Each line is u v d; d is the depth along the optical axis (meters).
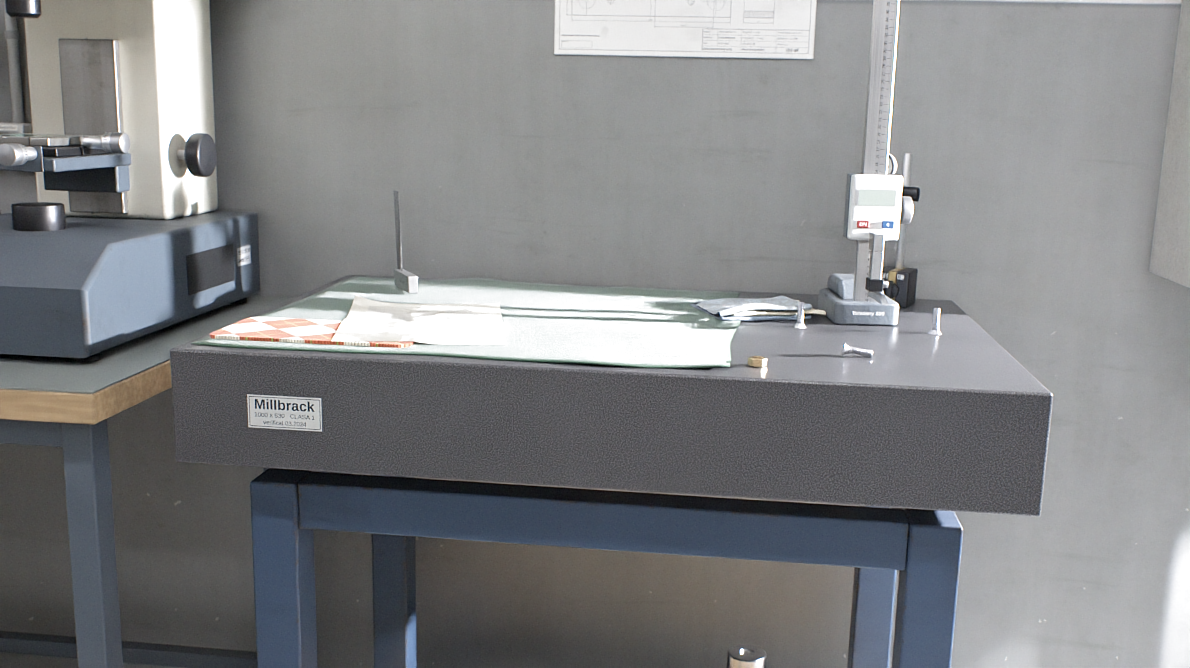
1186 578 1.961
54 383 1.393
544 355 1.369
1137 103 1.823
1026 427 1.258
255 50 1.983
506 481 1.346
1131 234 1.862
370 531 1.440
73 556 1.449
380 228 2.017
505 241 1.994
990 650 2.029
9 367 1.468
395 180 1.997
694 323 1.593
